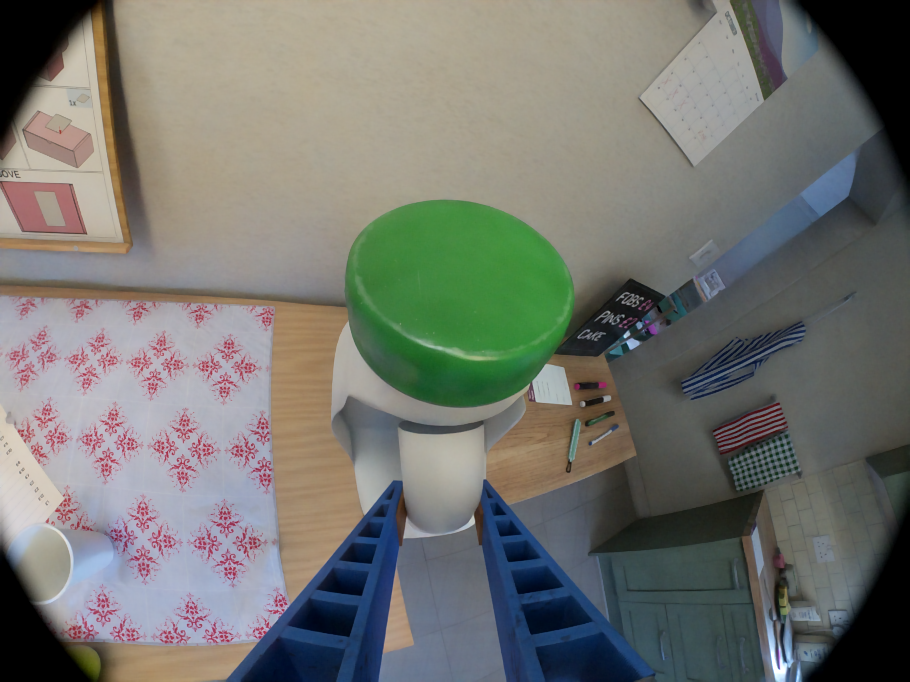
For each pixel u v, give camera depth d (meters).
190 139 0.225
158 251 0.337
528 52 0.229
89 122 0.130
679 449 1.513
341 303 0.587
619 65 0.236
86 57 0.093
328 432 0.444
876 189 0.445
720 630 0.650
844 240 0.679
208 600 0.236
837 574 0.541
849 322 0.693
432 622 0.911
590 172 0.395
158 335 0.360
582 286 0.692
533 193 0.426
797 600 0.649
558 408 0.699
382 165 0.345
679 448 1.514
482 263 0.051
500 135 0.330
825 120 0.237
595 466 0.667
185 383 0.358
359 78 0.235
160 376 0.339
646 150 0.354
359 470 0.148
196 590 0.235
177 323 0.386
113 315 0.323
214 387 0.382
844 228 0.671
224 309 0.442
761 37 0.159
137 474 0.263
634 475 1.759
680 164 0.375
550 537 1.341
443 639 0.883
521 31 0.207
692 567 0.870
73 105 0.111
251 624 0.246
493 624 0.991
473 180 0.392
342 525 0.383
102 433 0.253
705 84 0.236
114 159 0.168
